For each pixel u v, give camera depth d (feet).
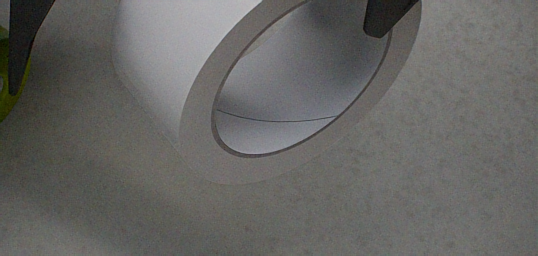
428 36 2.544
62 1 2.553
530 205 2.386
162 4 1.819
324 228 2.351
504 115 2.469
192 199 2.369
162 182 2.382
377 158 2.419
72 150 2.406
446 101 2.479
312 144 2.022
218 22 1.768
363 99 2.019
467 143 2.440
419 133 2.446
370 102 2.034
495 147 2.438
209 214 2.356
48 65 2.486
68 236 2.328
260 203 2.369
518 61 2.525
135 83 1.893
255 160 1.970
